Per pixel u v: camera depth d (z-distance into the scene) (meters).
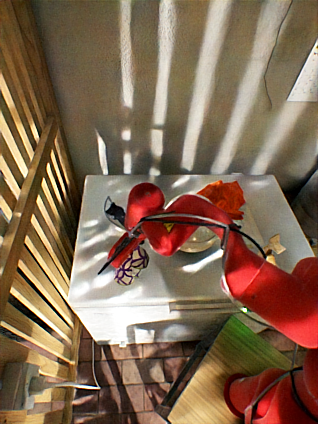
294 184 1.443
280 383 0.529
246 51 0.868
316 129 1.142
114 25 0.786
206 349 1.386
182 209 0.474
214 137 1.155
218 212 0.470
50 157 0.979
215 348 0.900
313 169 1.355
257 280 0.373
